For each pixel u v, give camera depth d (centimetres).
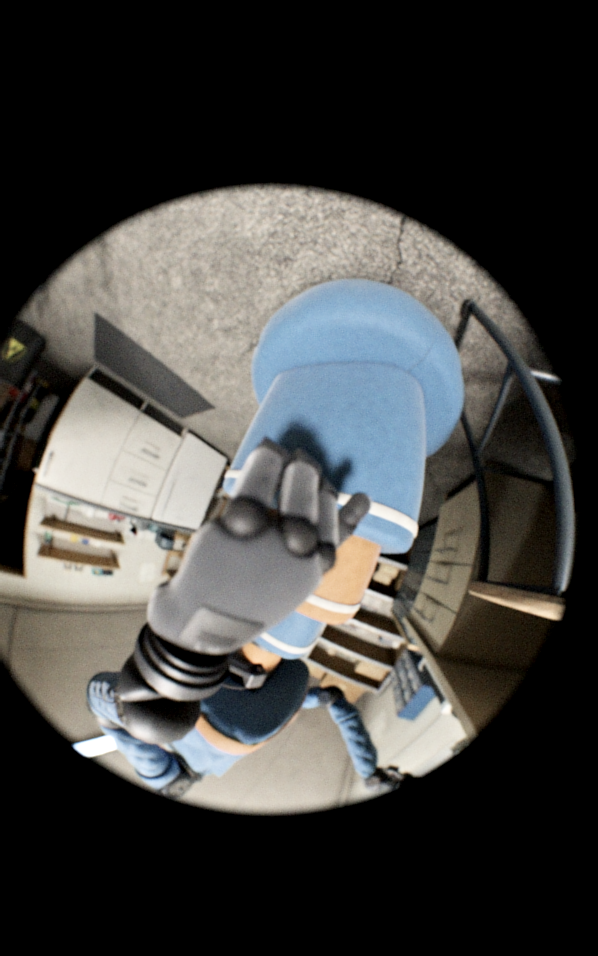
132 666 5.5
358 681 110.4
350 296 12.7
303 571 6.5
